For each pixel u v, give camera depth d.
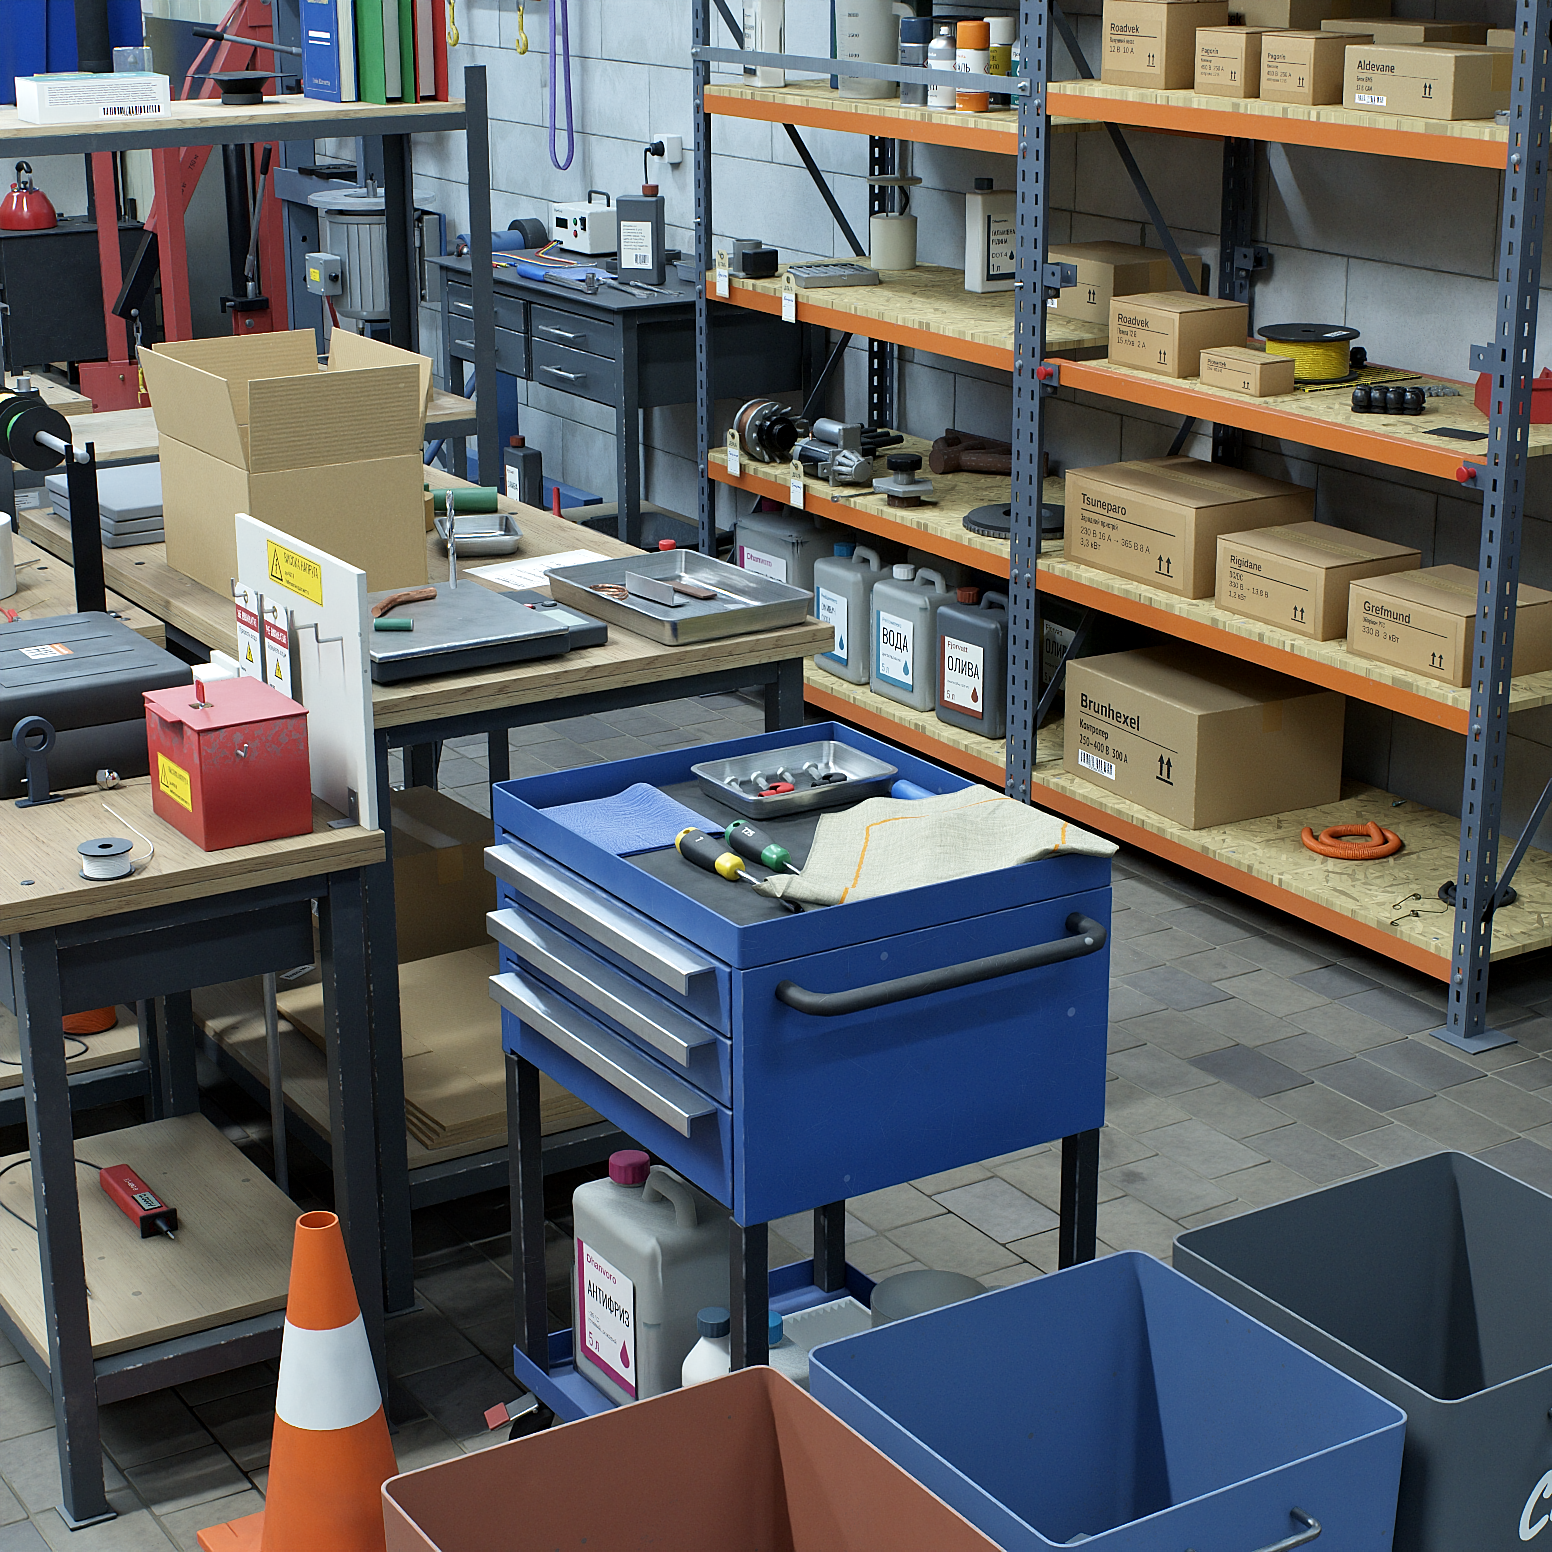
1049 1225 4.057
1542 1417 2.678
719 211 7.236
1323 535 5.067
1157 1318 2.884
